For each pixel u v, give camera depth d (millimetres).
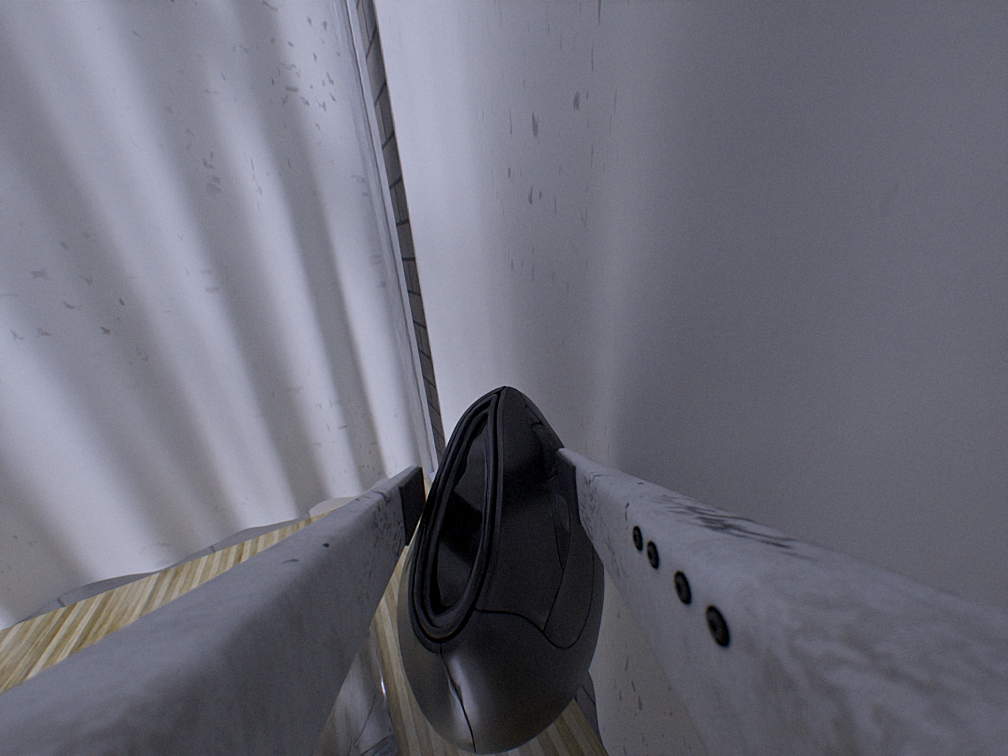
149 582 396
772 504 119
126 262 338
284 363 427
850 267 87
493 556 90
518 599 93
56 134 297
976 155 67
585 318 181
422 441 498
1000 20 62
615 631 193
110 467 362
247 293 386
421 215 348
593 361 184
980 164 67
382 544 78
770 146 91
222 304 371
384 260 405
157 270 348
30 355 315
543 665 98
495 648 89
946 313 74
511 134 174
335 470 493
